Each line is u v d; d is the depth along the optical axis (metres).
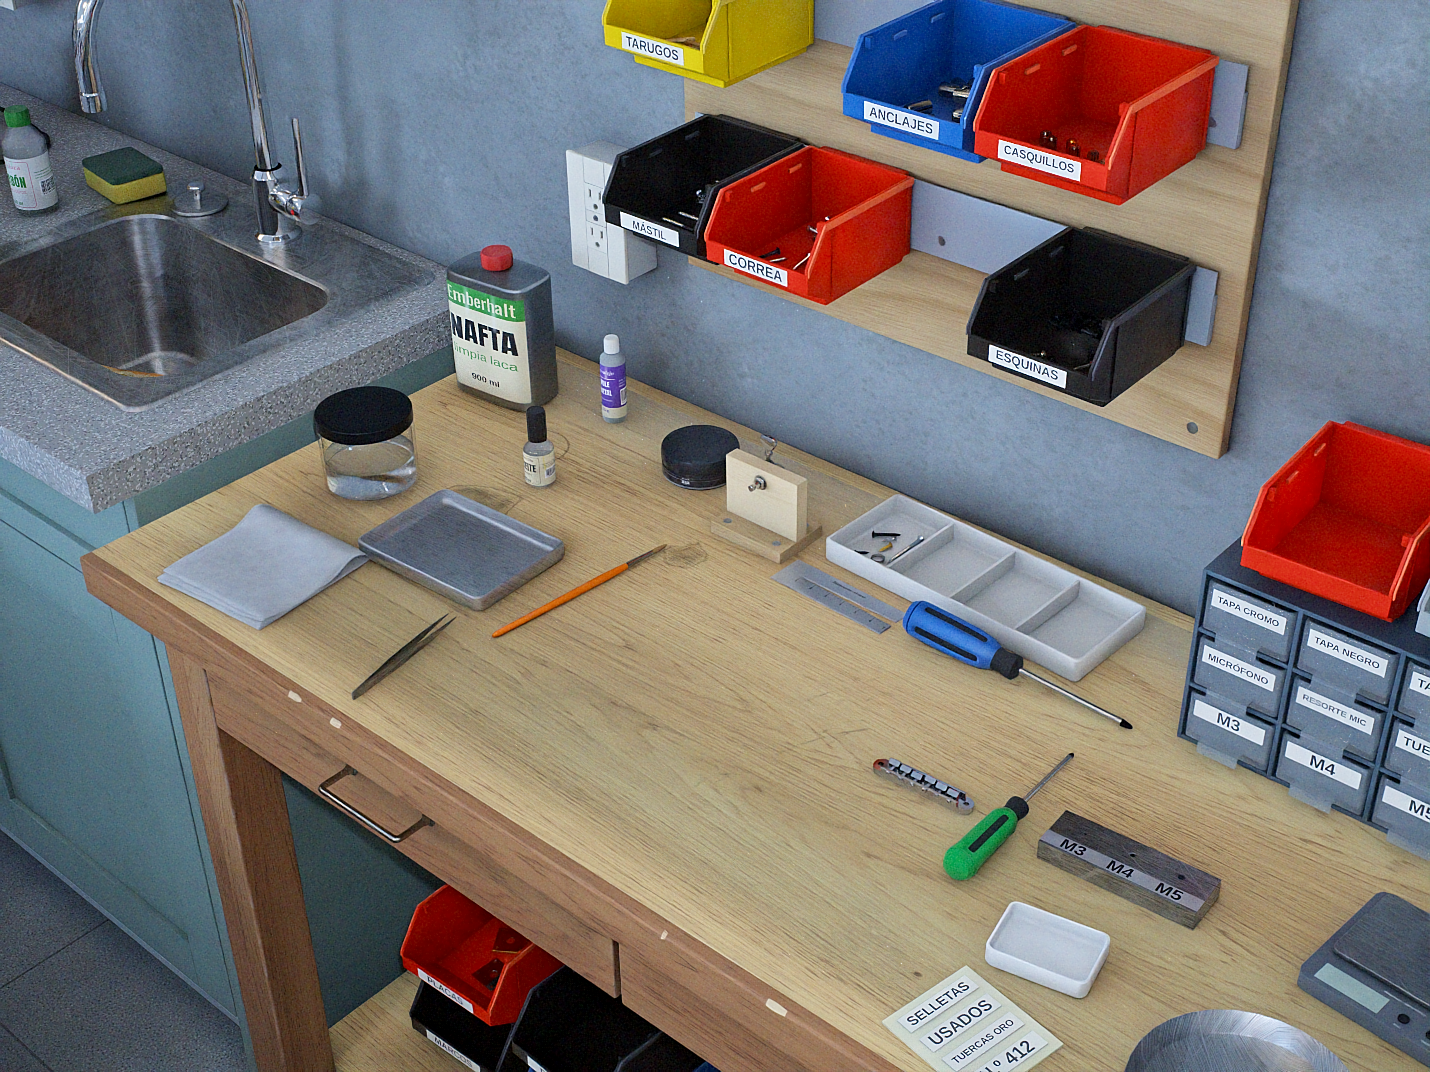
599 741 1.419
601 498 1.707
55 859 2.311
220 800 1.774
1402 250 1.285
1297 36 1.270
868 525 1.647
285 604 1.565
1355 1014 1.175
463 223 1.978
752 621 1.545
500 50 1.821
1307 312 1.354
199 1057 2.269
